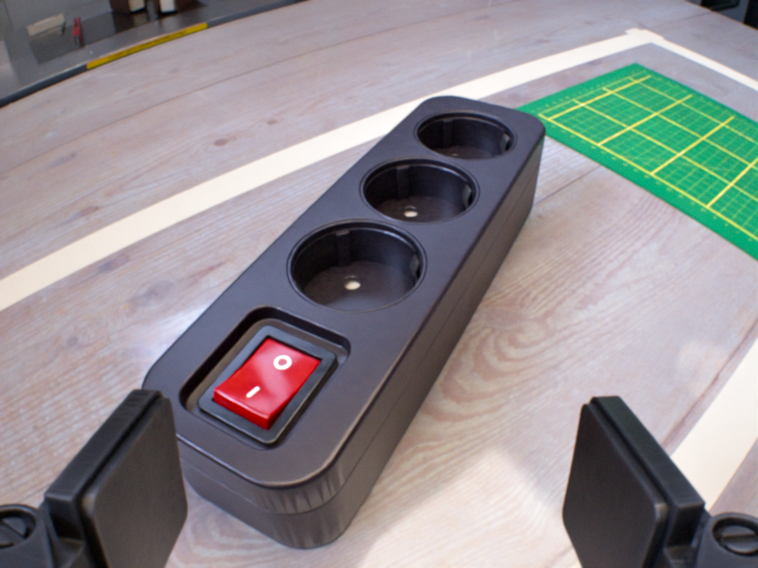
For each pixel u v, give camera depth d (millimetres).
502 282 314
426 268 241
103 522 73
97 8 1152
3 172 420
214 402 194
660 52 593
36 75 855
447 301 233
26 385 261
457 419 251
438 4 690
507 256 329
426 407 256
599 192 377
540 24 639
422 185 310
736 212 359
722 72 564
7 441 235
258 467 171
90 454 79
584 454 103
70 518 68
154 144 435
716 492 214
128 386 263
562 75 523
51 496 67
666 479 76
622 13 702
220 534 210
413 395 234
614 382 262
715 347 275
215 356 207
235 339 216
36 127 478
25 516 67
